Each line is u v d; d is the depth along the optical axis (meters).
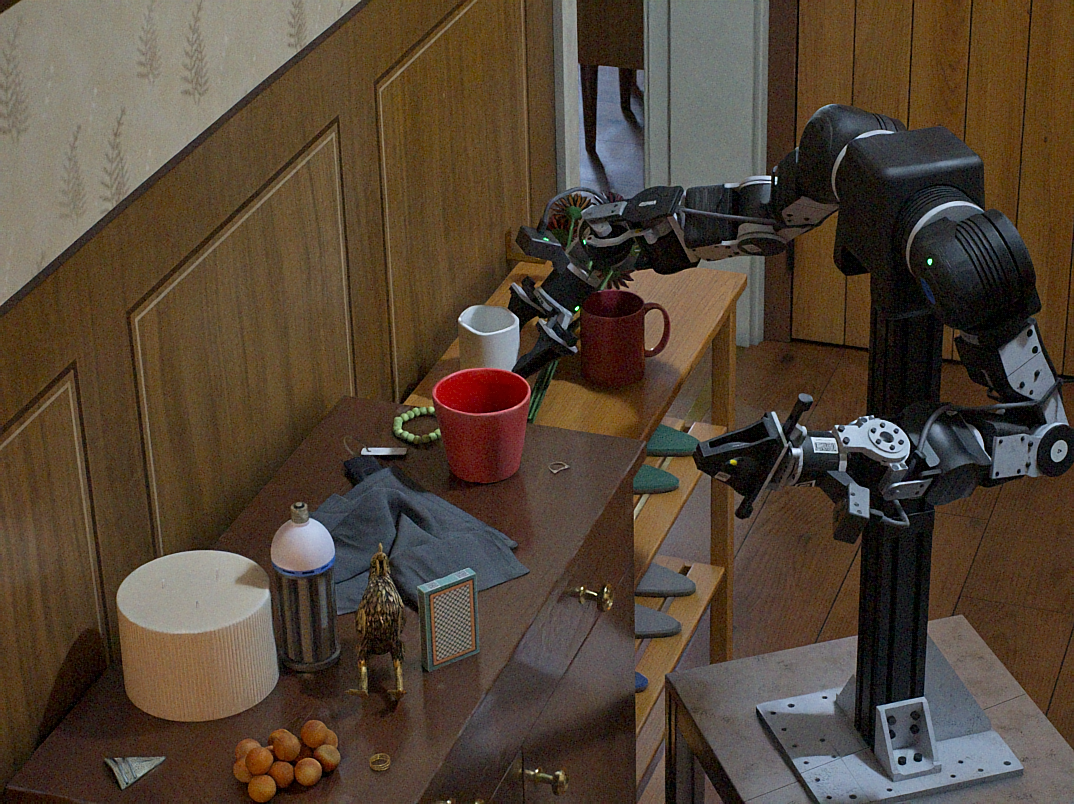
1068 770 3.058
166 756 2.437
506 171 3.543
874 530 2.956
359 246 3.083
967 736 3.104
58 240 2.393
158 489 2.662
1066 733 3.912
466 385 2.897
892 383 2.840
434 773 2.407
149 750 2.446
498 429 2.819
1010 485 4.551
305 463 2.912
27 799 2.401
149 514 2.650
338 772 2.410
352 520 2.737
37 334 2.380
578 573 2.799
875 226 2.728
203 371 2.724
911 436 2.660
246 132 2.743
